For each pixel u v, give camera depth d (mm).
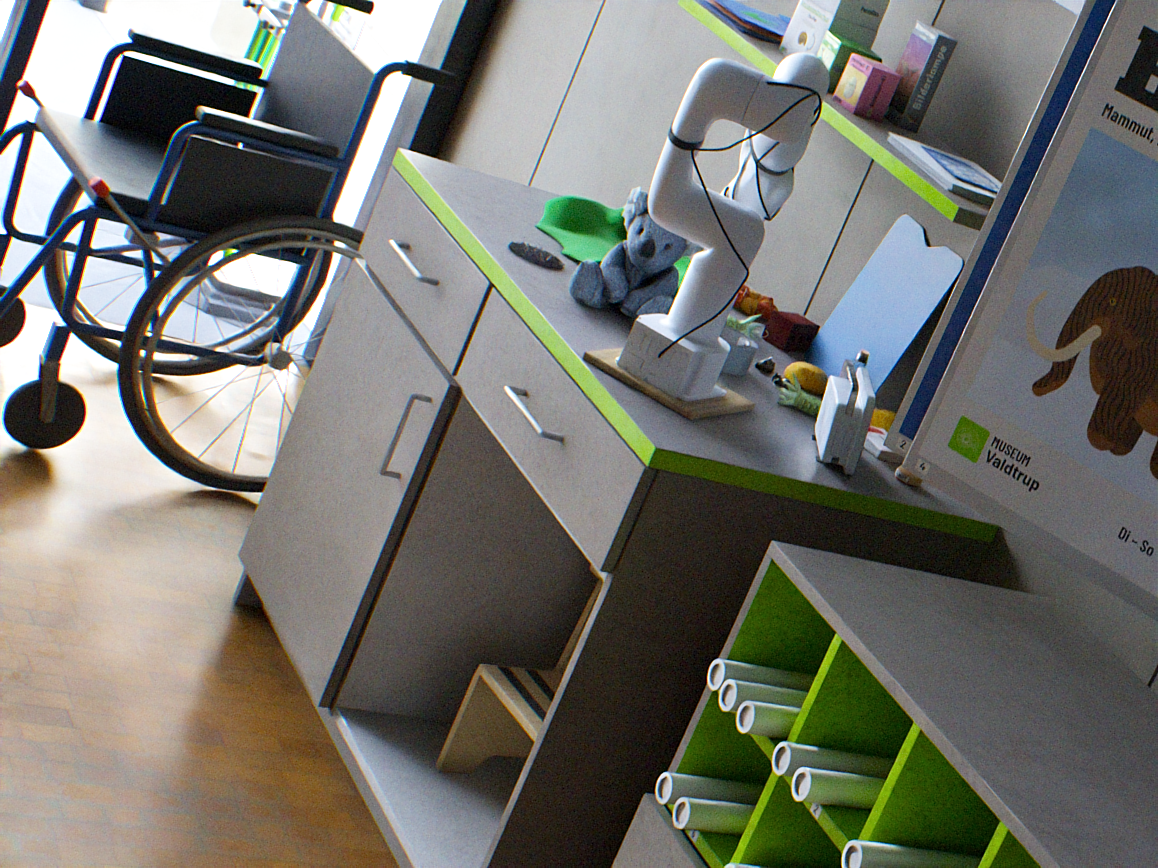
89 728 3839
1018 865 2824
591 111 5073
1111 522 3286
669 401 3553
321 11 6122
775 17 4405
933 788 3006
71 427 4697
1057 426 3309
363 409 4138
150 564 4452
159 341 4722
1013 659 3272
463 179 4245
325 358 4306
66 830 3552
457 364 3899
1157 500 3258
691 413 3544
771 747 3188
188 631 4279
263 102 5077
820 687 3131
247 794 3865
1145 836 2901
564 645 4222
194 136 4582
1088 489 3296
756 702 3181
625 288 3868
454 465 3958
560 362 3630
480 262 3906
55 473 4627
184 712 4014
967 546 3731
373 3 5124
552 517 4096
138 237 4570
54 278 5059
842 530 3594
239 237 4664
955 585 3452
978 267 3392
